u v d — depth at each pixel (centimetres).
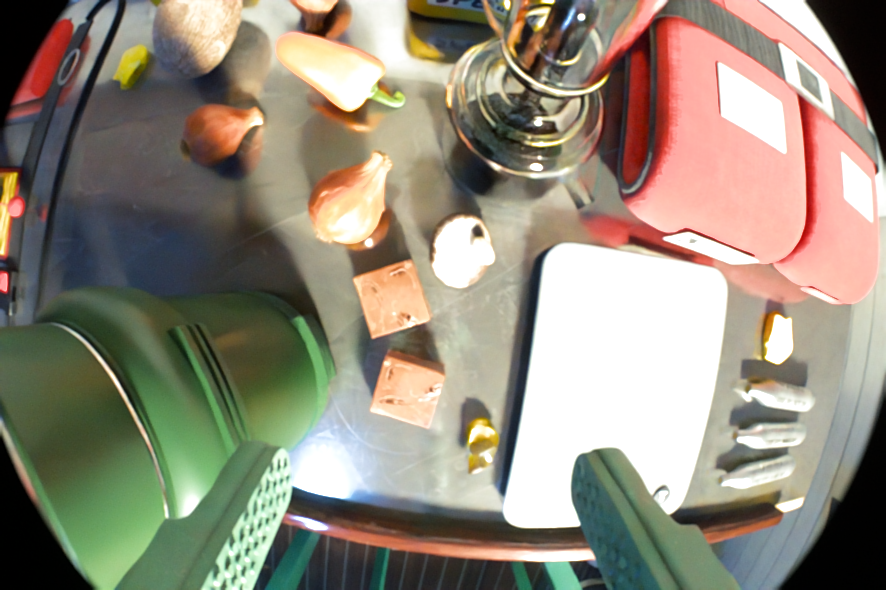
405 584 114.1
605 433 28.2
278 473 8.3
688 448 28.3
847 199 20.9
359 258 30.1
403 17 30.5
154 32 22.8
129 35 30.2
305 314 30.0
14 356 6.2
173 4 21.8
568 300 28.4
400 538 27.6
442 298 30.1
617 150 30.5
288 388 21.0
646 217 25.6
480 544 27.7
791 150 21.1
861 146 20.8
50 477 5.2
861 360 51.6
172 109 30.1
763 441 27.8
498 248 30.2
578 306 28.4
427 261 30.1
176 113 30.1
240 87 30.2
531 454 28.2
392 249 30.1
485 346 30.1
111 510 6.9
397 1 30.5
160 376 10.9
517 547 27.7
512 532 29.7
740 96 20.8
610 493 7.1
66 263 29.7
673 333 28.4
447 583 114.3
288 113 30.2
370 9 30.5
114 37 30.2
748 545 69.7
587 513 8.0
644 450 28.3
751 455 30.1
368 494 29.7
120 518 7.2
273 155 30.2
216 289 29.9
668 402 28.3
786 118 21.1
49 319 10.2
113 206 29.9
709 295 28.5
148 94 30.1
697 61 21.1
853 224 21.1
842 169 21.0
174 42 23.0
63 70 29.8
